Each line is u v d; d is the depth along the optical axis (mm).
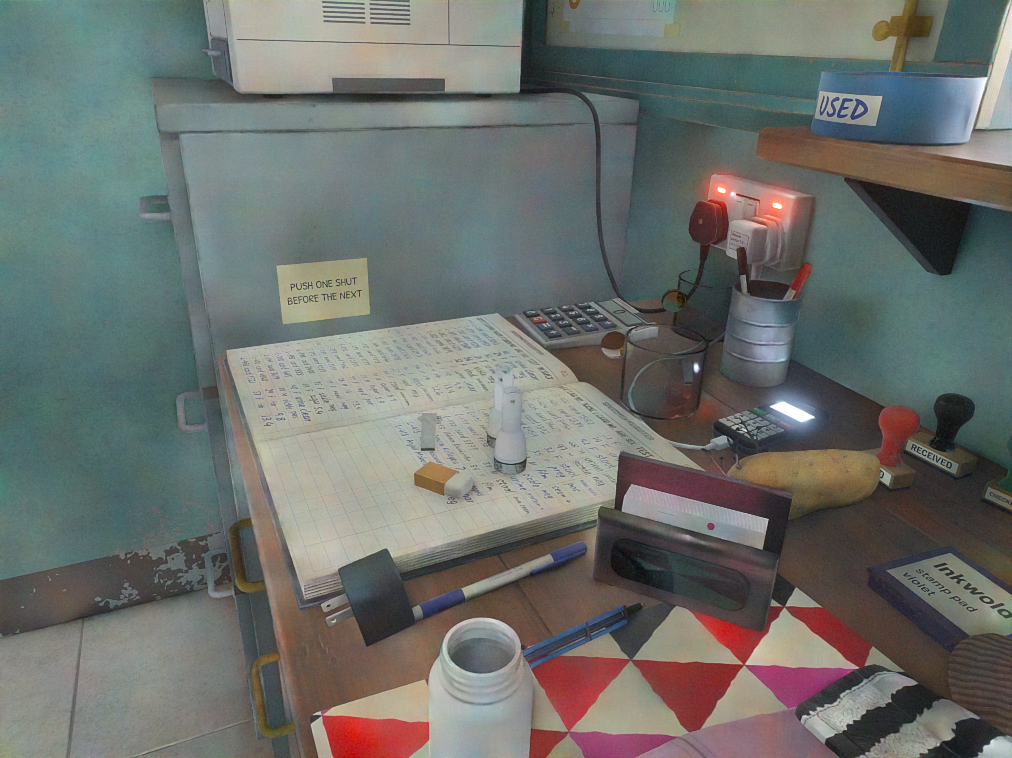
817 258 820
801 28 756
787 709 396
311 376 739
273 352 792
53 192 1179
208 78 1168
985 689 402
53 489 1364
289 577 487
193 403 1406
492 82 934
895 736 371
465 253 969
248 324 890
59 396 1304
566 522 542
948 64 619
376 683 412
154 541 1486
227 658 1402
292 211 859
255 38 809
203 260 840
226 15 823
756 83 817
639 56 1005
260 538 528
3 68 1092
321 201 868
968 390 682
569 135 963
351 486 561
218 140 798
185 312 1334
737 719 395
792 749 361
